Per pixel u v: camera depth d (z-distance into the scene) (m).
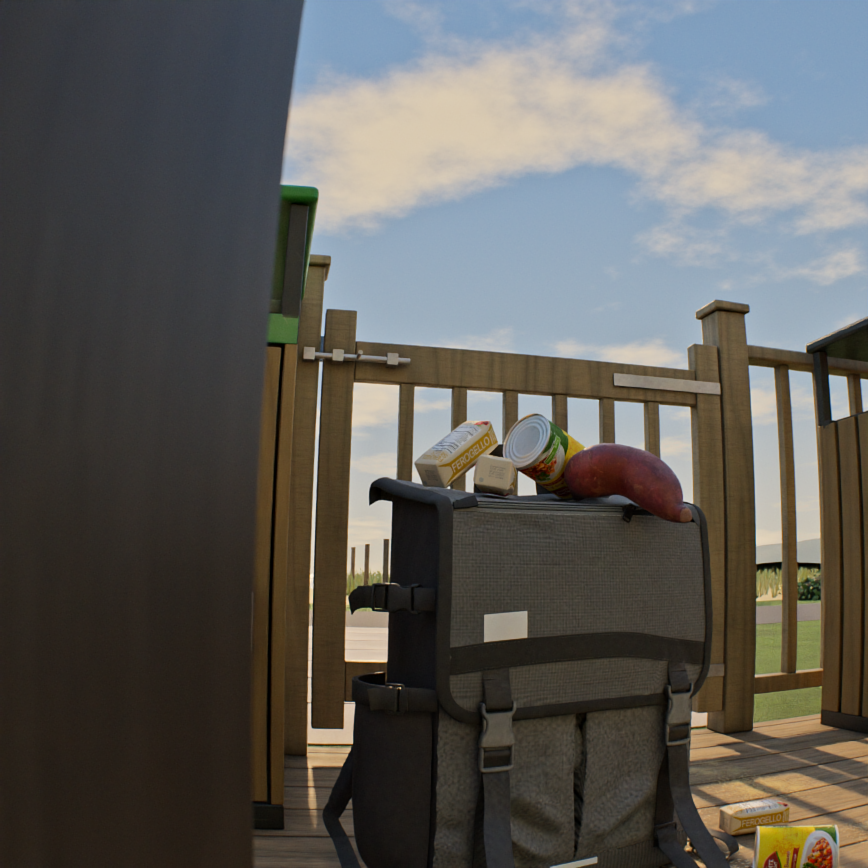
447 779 0.812
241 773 0.077
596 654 0.879
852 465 1.804
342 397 1.738
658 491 0.907
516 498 1.033
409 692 0.826
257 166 0.086
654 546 0.950
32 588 0.056
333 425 1.724
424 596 0.848
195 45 0.076
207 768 0.072
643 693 0.908
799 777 1.325
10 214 0.056
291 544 1.662
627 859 0.886
